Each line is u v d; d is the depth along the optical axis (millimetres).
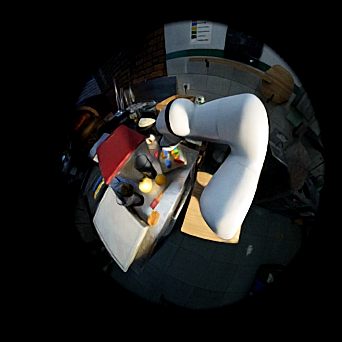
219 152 1313
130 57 413
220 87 635
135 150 304
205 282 510
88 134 768
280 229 787
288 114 369
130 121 821
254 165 95
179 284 480
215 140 128
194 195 499
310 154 359
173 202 389
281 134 579
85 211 563
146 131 672
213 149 1504
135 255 207
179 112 116
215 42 258
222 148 1370
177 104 113
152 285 397
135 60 476
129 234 219
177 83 742
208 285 475
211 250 800
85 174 1001
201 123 119
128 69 598
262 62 225
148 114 883
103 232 178
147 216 337
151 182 405
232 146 110
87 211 617
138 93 1014
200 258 737
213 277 553
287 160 585
